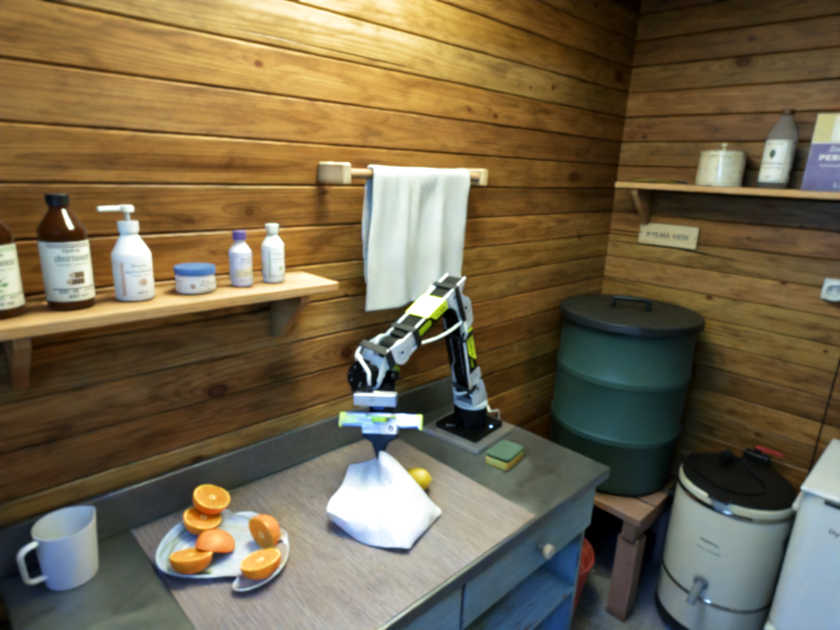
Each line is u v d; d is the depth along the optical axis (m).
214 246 1.111
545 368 2.164
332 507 1.110
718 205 1.963
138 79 0.949
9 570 0.966
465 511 1.202
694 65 1.944
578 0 1.770
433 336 1.648
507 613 1.425
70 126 0.921
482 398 1.531
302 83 1.165
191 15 0.984
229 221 1.121
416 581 0.992
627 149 2.167
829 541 1.424
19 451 0.954
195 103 1.023
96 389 1.016
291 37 1.124
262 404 1.278
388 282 1.335
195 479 1.180
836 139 1.593
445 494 1.261
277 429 1.324
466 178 1.444
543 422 2.253
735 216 1.929
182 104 1.008
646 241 2.159
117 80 0.927
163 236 1.037
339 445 1.453
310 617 0.904
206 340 1.145
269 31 1.090
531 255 1.915
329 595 0.952
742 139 1.875
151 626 0.876
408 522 1.088
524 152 1.754
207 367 1.161
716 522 1.711
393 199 1.287
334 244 1.318
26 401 0.943
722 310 2.011
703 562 1.762
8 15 0.812
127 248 0.908
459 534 1.125
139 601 0.924
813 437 1.868
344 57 1.221
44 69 0.856
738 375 2.011
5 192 0.857
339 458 1.397
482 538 1.116
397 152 1.389
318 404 1.402
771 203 1.844
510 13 1.562
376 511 1.094
